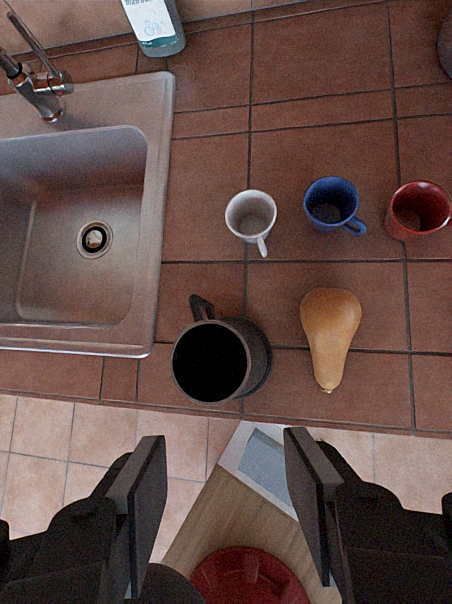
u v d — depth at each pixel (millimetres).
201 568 488
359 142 416
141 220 462
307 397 372
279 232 417
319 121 434
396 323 366
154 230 452
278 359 387
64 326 460
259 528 490
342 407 362
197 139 470
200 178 457
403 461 1094
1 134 556
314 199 391
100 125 511
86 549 50
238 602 421
